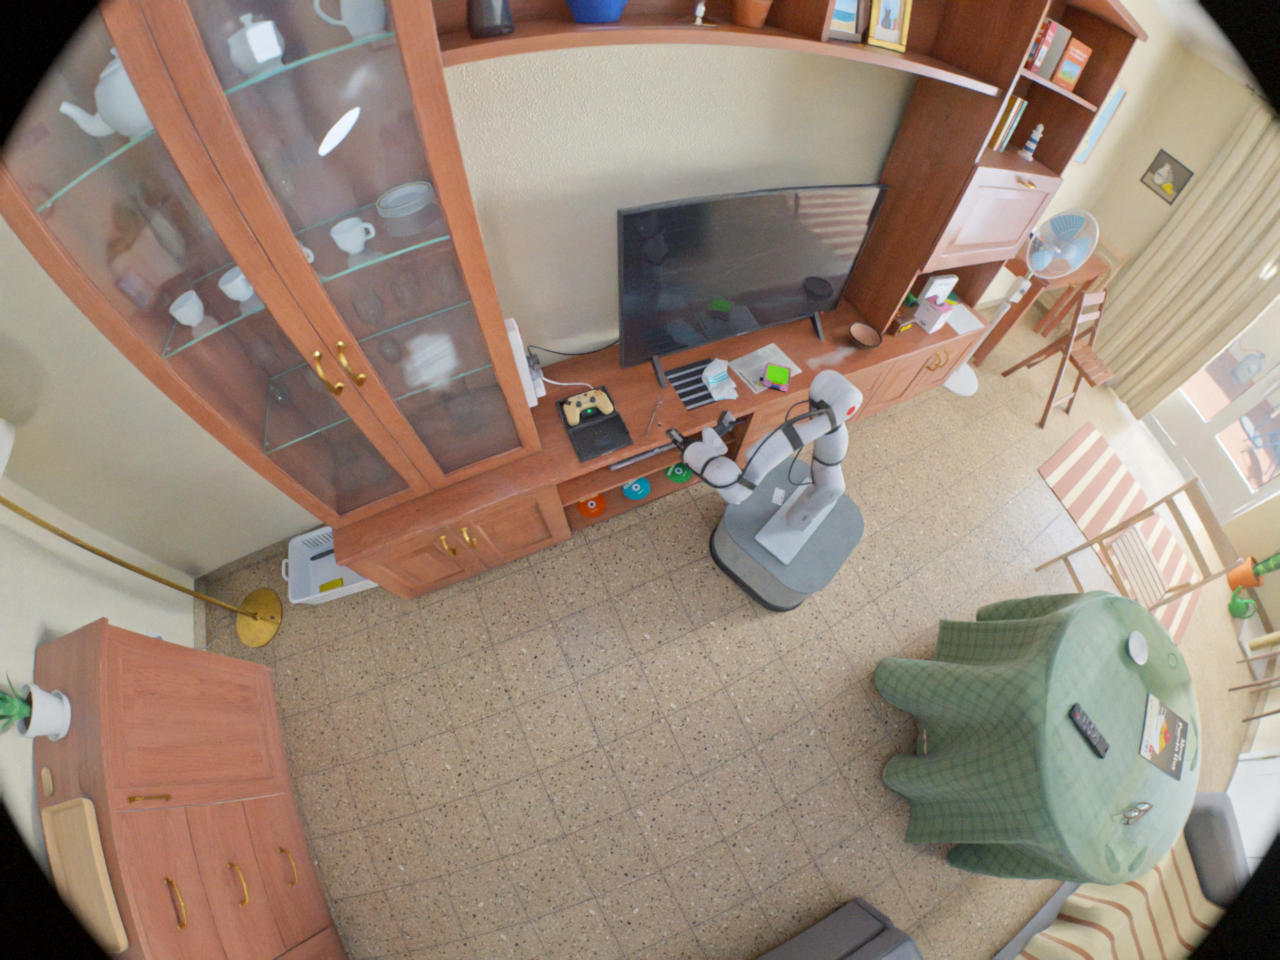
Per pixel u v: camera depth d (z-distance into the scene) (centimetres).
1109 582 171.9
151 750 67.5
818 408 94.0
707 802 130.1
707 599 167.7
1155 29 82.8
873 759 136.7
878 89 104.7
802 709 147.0
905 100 110.6
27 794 35.3
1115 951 55.0
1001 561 178.2
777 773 135.2
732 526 151.4
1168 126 132.9
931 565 176.9
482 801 126.1
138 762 61.5
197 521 126.4
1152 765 68.1
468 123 78.4
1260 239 105.7
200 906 53.3
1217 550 102.1
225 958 48.5
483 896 108.6
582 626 160.5
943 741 122.7
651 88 87.5
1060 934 73.2
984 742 99.3
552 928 104.9
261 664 132.2
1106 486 203.3
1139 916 59.0
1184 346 181.6
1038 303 292.0
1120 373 236.4
